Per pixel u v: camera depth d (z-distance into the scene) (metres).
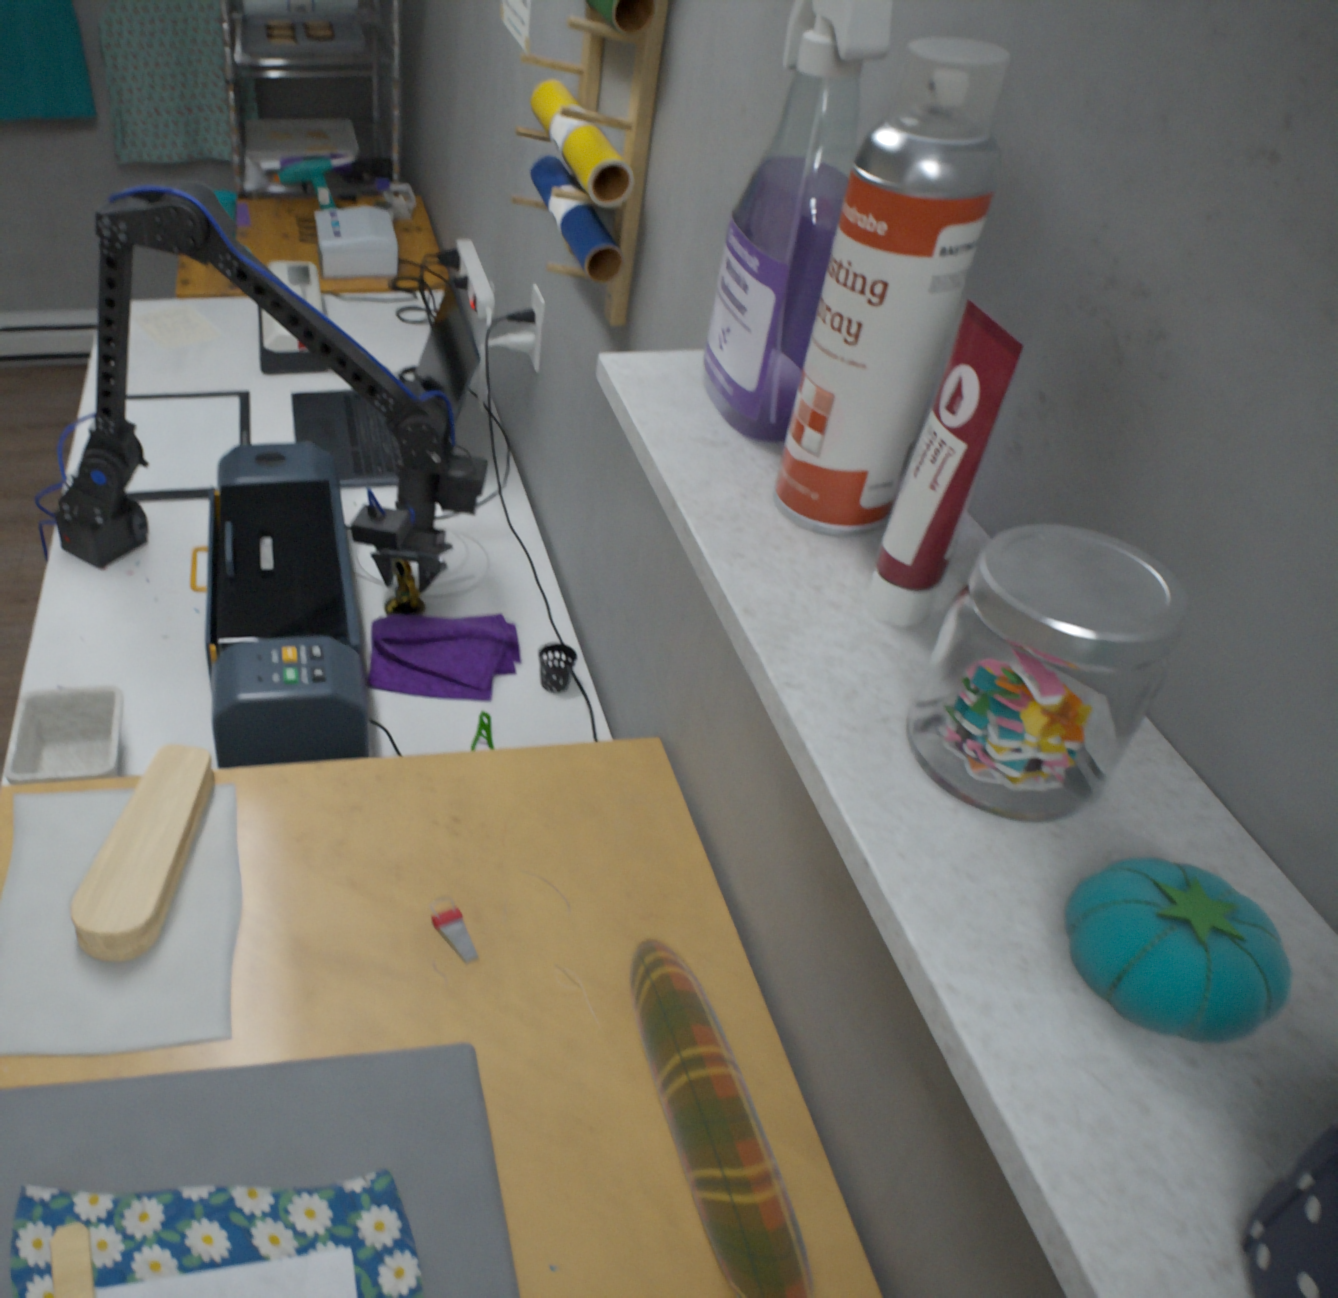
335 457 1.978
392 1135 0.918
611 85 1.350
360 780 1.228
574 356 1.598
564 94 1.387
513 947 1.070
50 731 1.444
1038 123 0.609
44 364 3.892
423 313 2.470
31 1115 0.925
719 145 1.040
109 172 3.588
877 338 0.594
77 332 3.827
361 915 1.094
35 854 1.141
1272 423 0.477
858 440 0.630
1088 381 0.584
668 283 1.197
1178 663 0.536
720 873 1.155
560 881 1.130
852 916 0.877
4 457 3.450
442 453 1.556
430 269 2.655
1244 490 0.493
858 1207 0.898
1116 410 0.565
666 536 1.255
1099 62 0.562
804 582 0.633
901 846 0.490
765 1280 0.807
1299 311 0.461
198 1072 0.957
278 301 1.508
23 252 3.707
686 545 0.681
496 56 1.998
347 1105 0.936
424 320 2.437
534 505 1.921
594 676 1.601
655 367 0.829
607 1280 0.848
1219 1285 0.357
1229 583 0.504
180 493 1.896
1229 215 0.492
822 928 0.930
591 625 1.599
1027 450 0.635
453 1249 0.852
